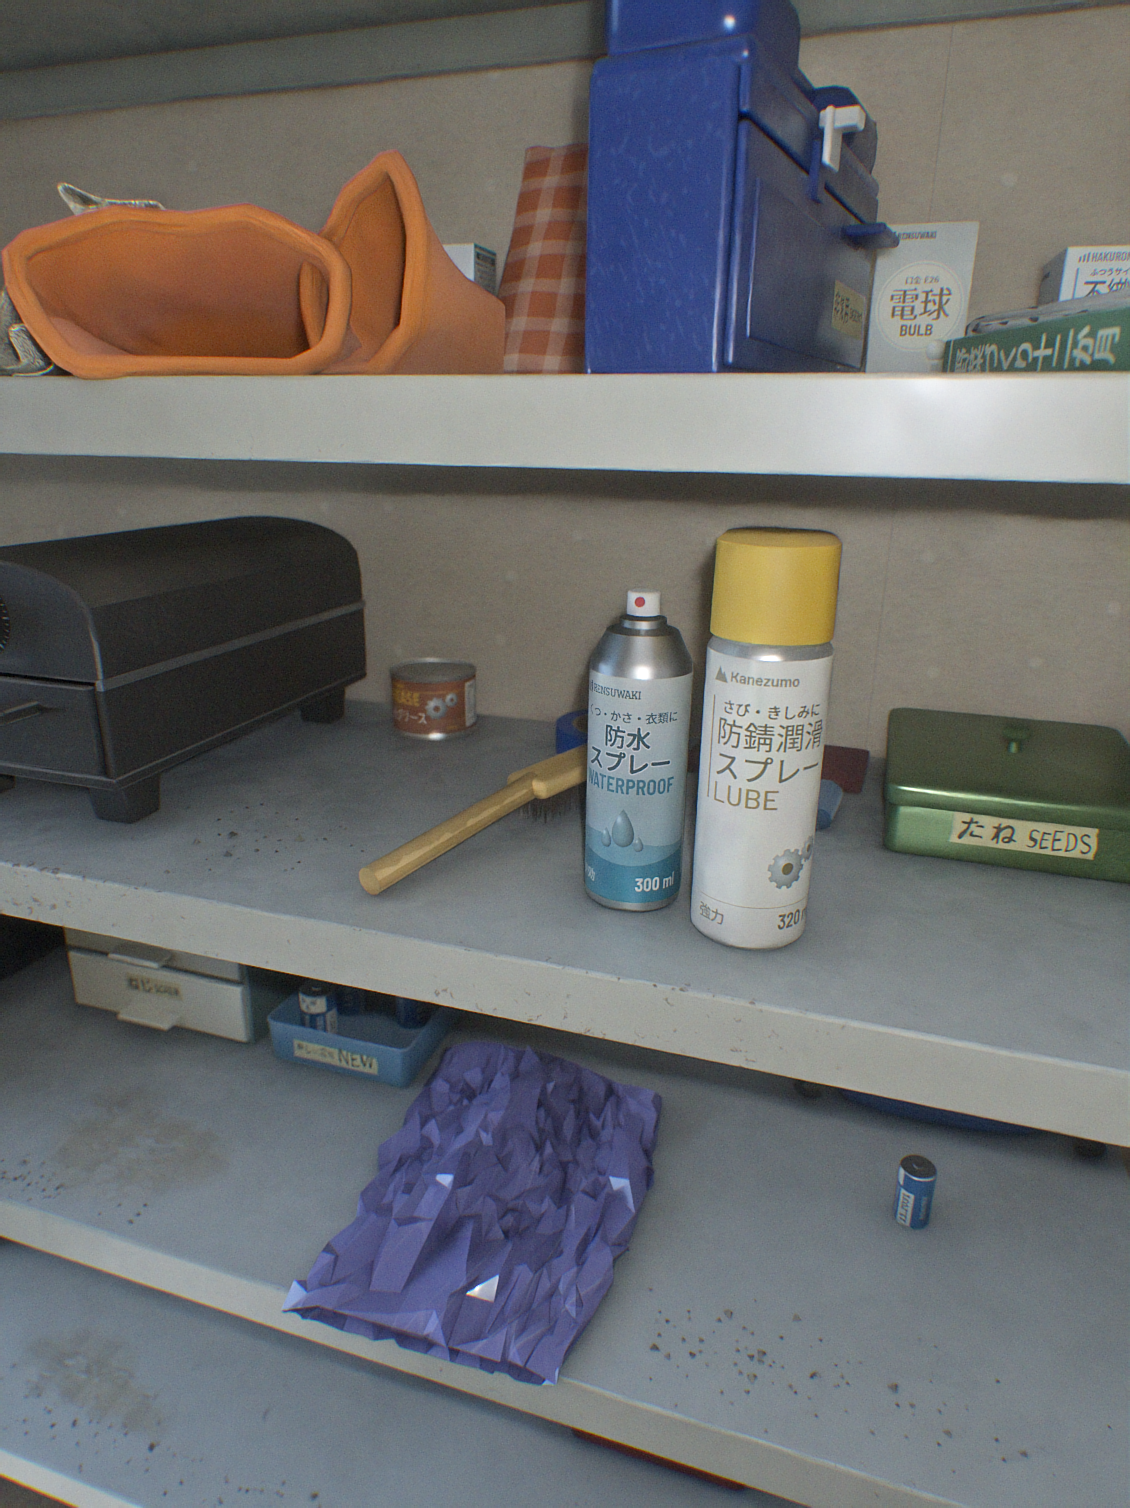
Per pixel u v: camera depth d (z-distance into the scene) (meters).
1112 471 0.376
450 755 0.866
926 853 0.668
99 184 1.010
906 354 0.697
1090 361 0.419
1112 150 0.738
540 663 1.015
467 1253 0.687
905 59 0.761
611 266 0.429
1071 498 0.816
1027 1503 0.554
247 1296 0.699
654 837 0.571
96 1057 0.932
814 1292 0.688
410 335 0.515
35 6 0.795
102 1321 1.000
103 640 0.640
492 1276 0.669
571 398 0.434
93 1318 1.003
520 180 0.878
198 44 0.870
